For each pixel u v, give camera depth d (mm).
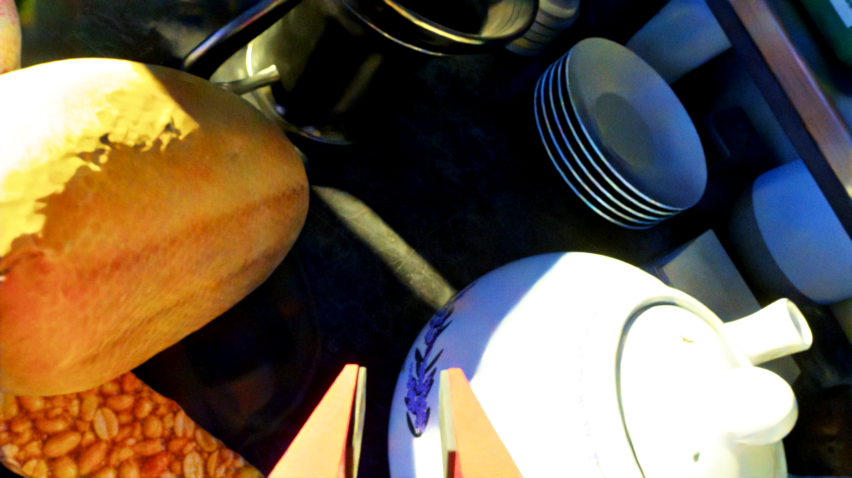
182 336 201
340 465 115
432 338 230
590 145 396
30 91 144
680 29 506
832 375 522
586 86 413
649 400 189
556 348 199
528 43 452
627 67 450
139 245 152
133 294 153
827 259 441
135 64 183
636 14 609
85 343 143
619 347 199
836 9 292
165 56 292
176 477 208
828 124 274
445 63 408
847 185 273
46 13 268
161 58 290
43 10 268
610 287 223
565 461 182
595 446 183
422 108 377
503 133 411
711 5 436
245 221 200
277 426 249
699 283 386
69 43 268
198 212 174
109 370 161
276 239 228
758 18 286
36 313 127
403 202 336
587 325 205
